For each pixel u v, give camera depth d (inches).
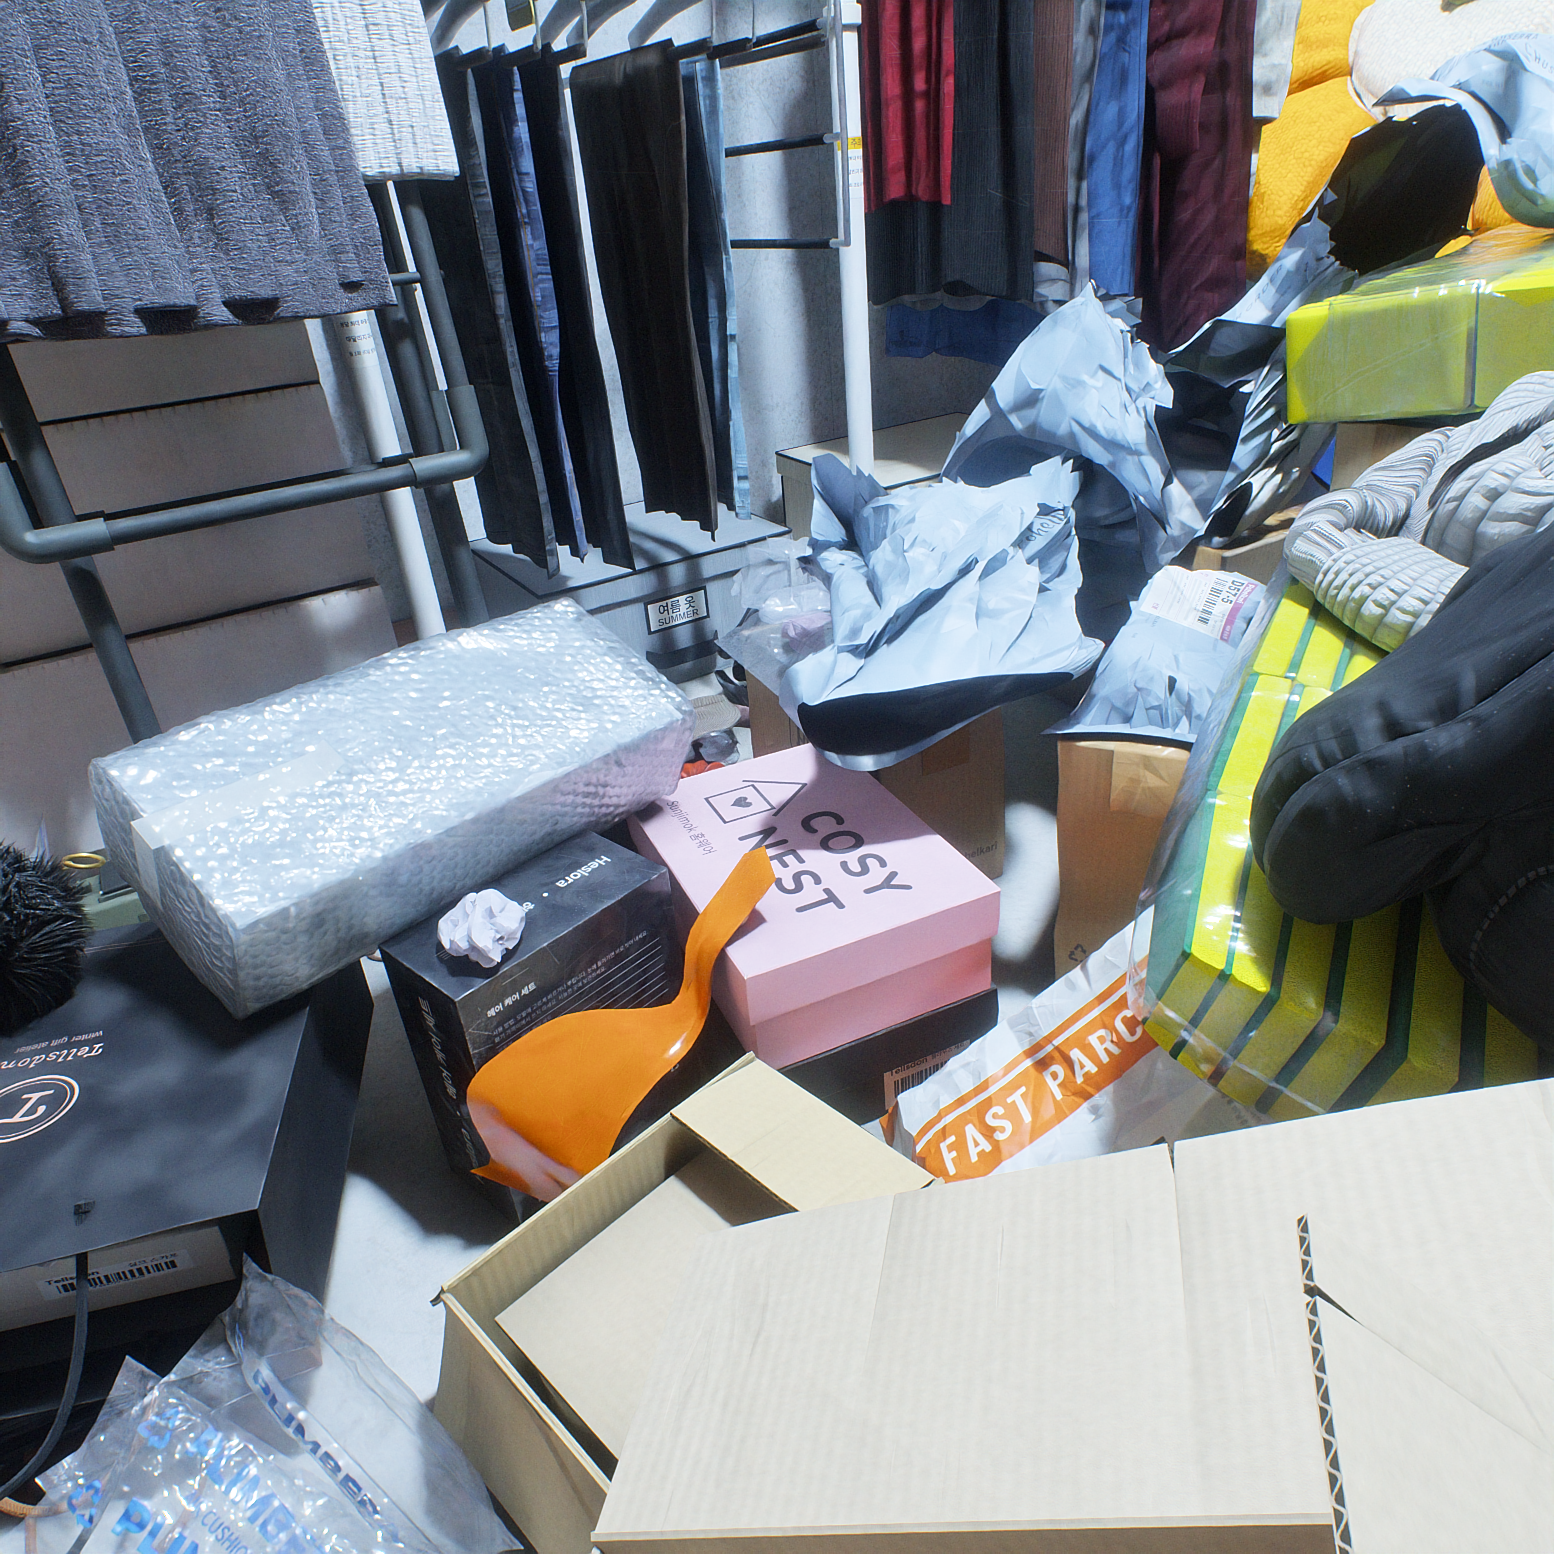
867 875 30.49
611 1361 21.57
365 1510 23.62
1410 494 27.59
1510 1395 9.84
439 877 28.30
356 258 34.19
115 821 43.83
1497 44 34.21
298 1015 26.38
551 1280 23.26
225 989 27.51
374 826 26.56
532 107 40.01
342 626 45.40
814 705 32.42
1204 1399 13.77
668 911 30.06
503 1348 23.48
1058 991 27.69
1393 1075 17.02
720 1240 20.71
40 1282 23.38
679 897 31.52
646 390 50.68
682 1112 24.87
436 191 42.07
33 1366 23.43
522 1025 27.20
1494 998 16.03
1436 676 16.12
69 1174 22.55
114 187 30.59
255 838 25.42
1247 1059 18.22
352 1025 30.74
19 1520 24.10
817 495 37.40
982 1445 14.79
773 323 69.89
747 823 33.41
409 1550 22.85
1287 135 53.21
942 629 30.36
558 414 43.85
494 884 29.52
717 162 43.13
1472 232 38.99
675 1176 25.38
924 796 38.30
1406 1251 13.92
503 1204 29.51
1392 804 15.50
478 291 42.68
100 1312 24.35
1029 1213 17.41
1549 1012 15.29
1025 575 31.65
